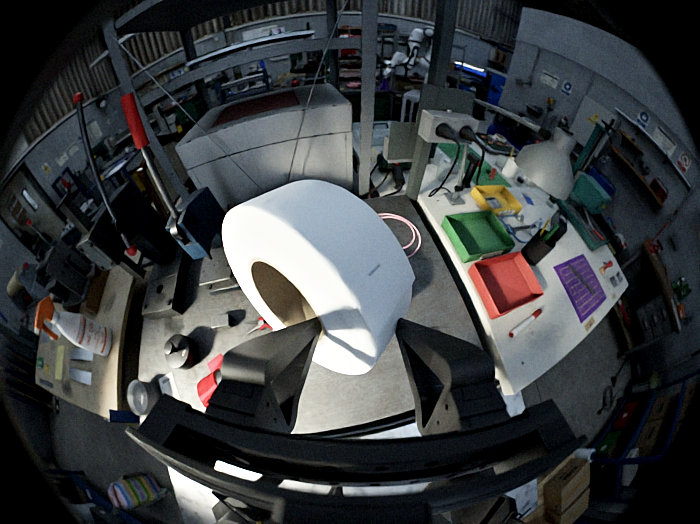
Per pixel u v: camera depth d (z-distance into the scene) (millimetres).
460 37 2835
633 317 885
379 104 1698
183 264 506
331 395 374
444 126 385
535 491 210
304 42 271
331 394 375
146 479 534
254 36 2467
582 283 470
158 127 1727
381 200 655
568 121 1300
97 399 252
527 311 444
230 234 141
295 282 119
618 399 652
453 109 400
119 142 1629
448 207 642
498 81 3317
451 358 68
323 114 457
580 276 484
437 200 658
